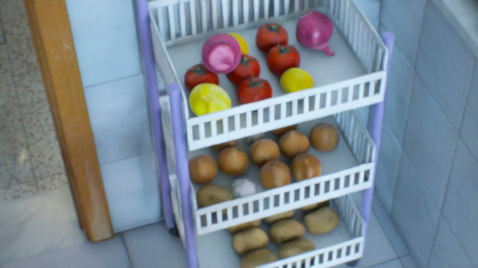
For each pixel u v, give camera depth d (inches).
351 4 67.72
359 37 67.94
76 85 71.67
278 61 67.26
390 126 82.30
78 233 87.58
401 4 73.01
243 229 82.55
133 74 73.65
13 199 90.71
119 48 71.19
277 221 83.32
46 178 92.67
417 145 77.14
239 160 73.80
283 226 81.63
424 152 76.01
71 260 85.32
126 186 83.16
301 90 65.28
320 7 73.50
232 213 72.31
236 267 80.88
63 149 79.21
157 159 78.47
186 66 69.58
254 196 69.83
